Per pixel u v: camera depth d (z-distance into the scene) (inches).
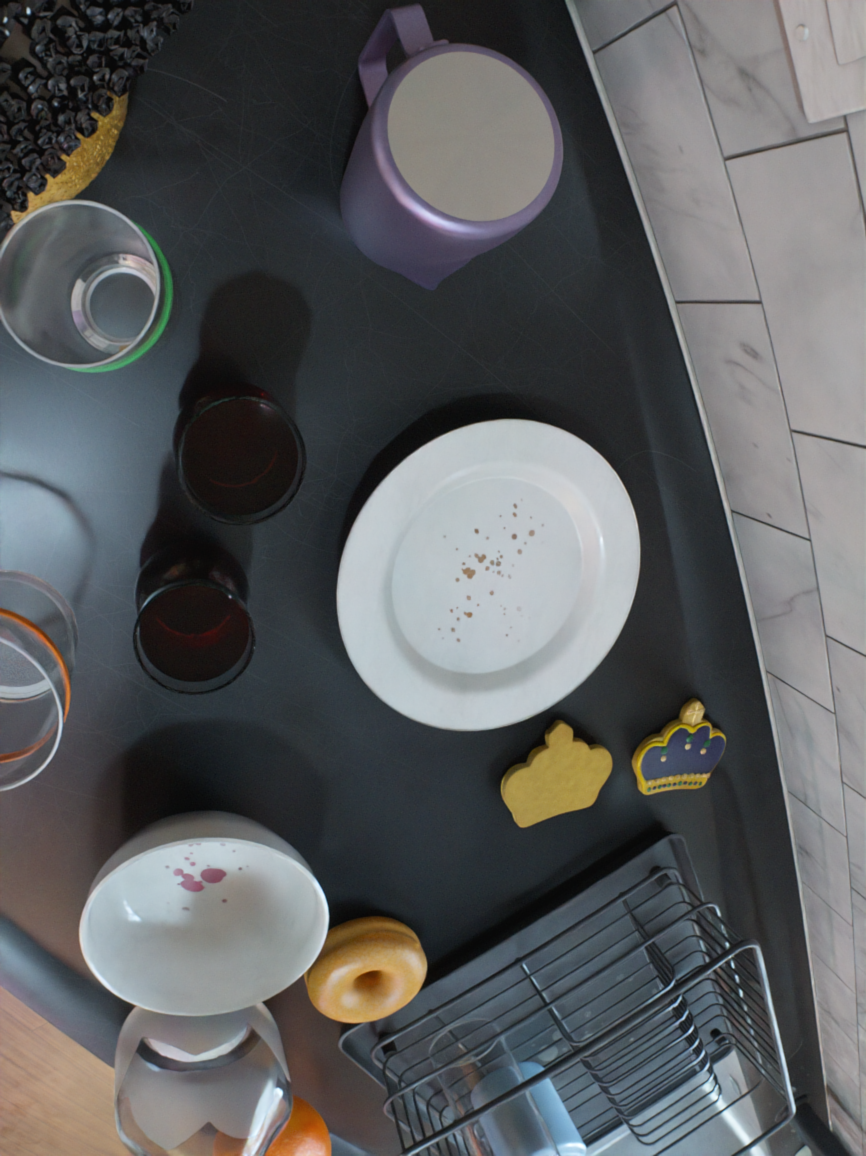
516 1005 22.90
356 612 16.06
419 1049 23.50
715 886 25.79
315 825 18.68
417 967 19.81
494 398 16.06
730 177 12.52
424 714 17.62
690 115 12.43
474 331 15.34
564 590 18.24
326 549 16.06
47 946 17.36
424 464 15.33
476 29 12.91
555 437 16.09
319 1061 22.35
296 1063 22.04
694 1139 50.16
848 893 24.06
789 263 12.49
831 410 13.66
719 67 11.12
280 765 17.67
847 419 13.37
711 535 19.52
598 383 16.75
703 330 16.10
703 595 20.20
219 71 11.82
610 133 14.58
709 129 12.23
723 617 20.78
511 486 16.70
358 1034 22.18
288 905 18.13
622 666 20.13
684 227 14.59
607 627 18.53
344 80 12.57
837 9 8.44
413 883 20.57
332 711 17.60
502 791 20.02
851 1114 37.30
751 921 27.75
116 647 15.25
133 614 15.13
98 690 15.45
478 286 15.00
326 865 19.29
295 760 17.76
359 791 18.73
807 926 29.46
